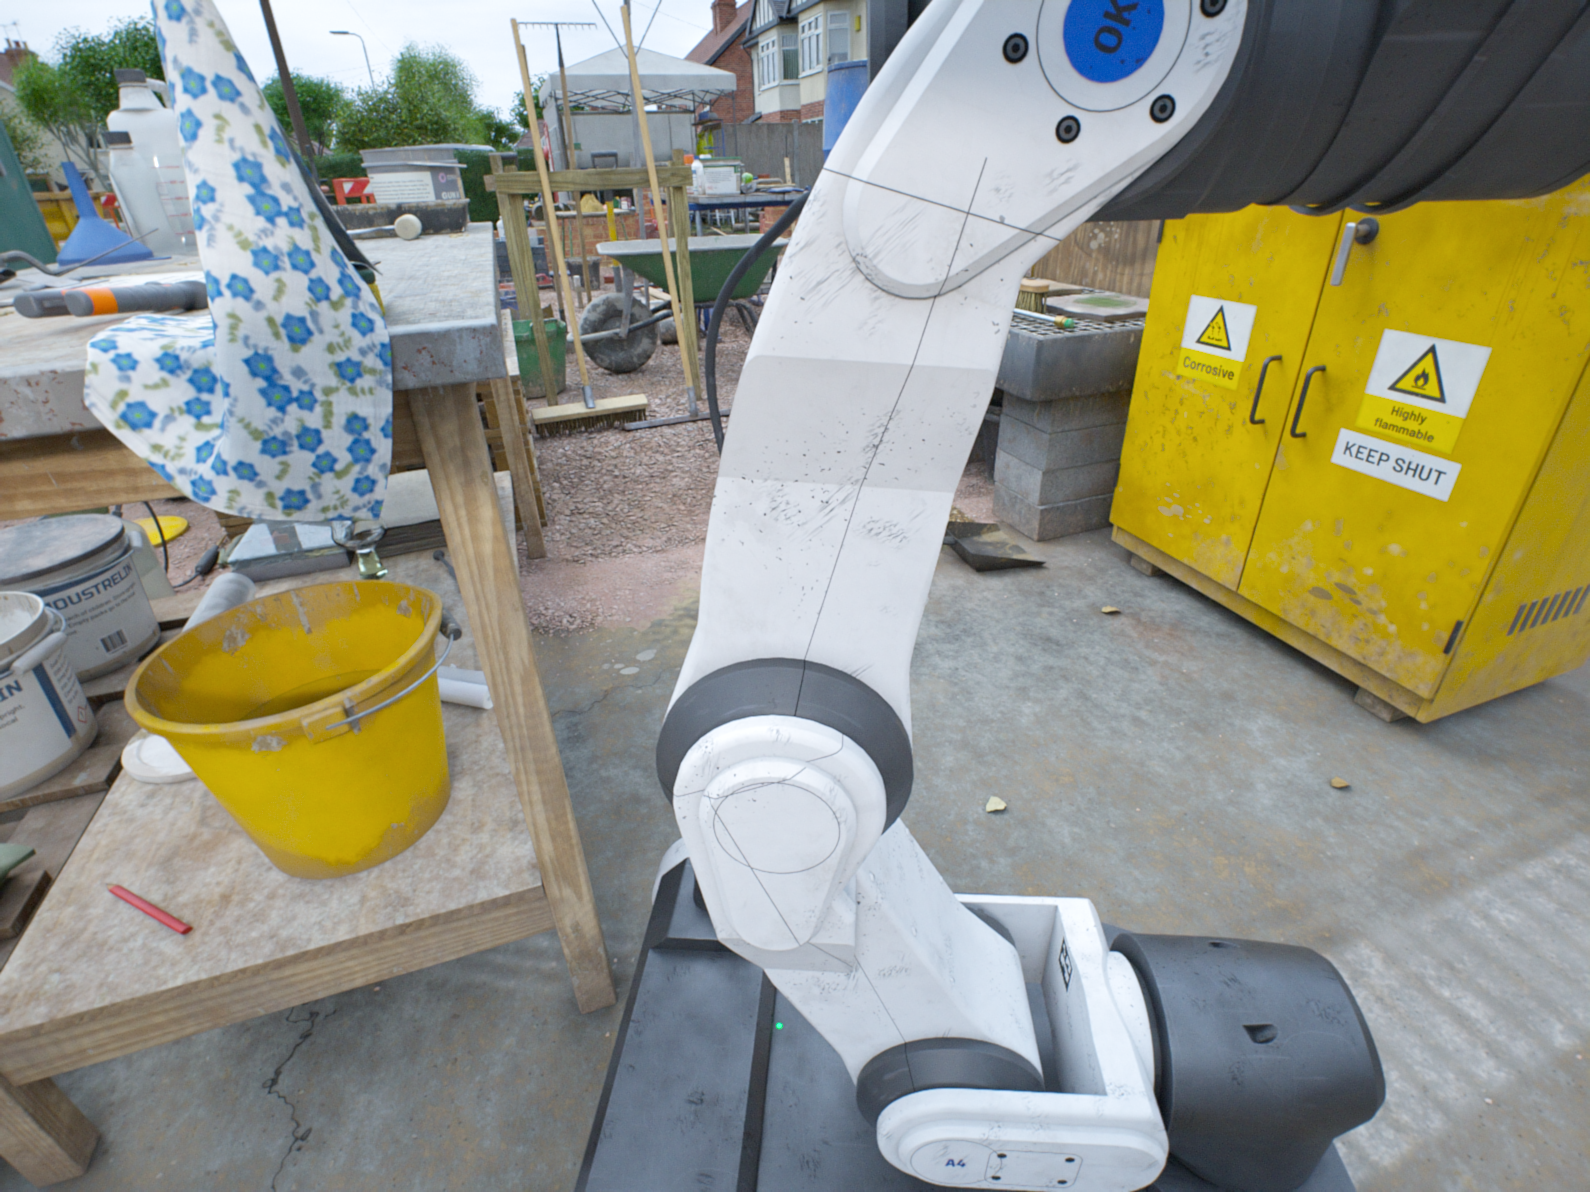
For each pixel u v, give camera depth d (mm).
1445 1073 836
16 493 510
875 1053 564
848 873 411
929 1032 546
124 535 1410
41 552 1296
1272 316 1383
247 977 741
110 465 522
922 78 239
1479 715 1372
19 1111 720
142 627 1415
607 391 3627
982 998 560
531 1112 834
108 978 725
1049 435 1911
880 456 329
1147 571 1868
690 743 396
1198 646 1596
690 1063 692
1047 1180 542
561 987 965
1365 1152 772
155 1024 741
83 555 1282
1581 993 908
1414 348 1167
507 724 711
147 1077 873
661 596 1847
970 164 247
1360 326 1239
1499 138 268
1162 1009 561
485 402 2019
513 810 911
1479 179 287
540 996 955
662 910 834
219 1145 808
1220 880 1078
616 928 1039
